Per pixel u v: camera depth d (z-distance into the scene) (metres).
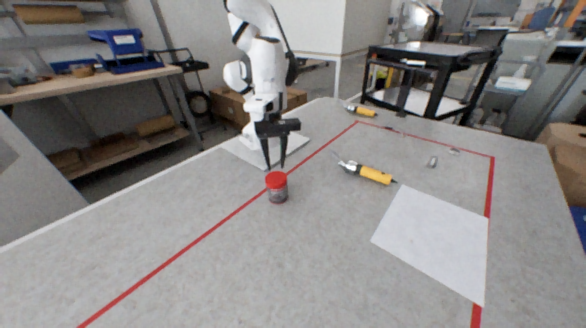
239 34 0.748
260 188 0.773
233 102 2.510
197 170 0.874
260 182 0.802
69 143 2.024
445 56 1.154
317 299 0.465
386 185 0.773
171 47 2.359
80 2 1.761
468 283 0.486
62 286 0.499
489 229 0.607
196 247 0.578
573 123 2.001
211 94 2.807
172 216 0.671
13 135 1.060
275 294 0.476
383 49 1.494
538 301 0.454
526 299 0.457
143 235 0.614
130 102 2.268
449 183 0.775
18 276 0.521
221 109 2.821
